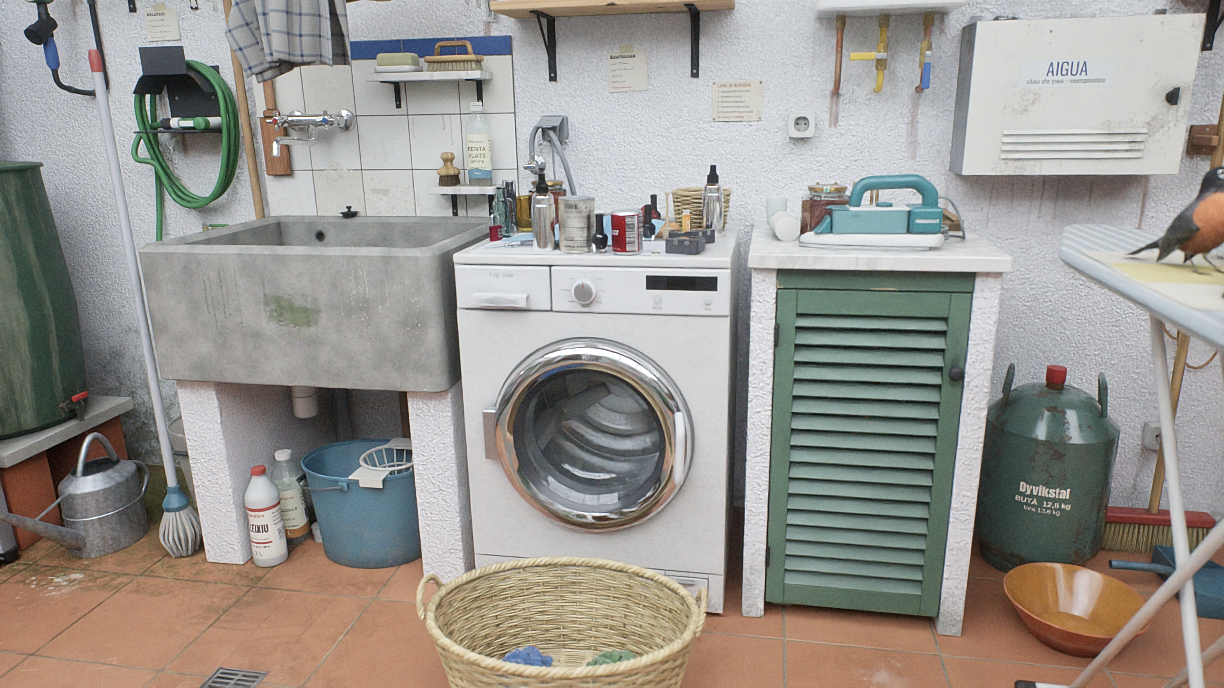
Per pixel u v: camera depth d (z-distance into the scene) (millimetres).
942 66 2022
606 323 1764
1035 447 1934
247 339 1927
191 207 2426
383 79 2178
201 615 1968
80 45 2442
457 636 1695
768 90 2113
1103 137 1859
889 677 1710
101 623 1944
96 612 1988
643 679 1465
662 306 1726
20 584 2114
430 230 2335
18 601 2040
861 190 1676
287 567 2169
